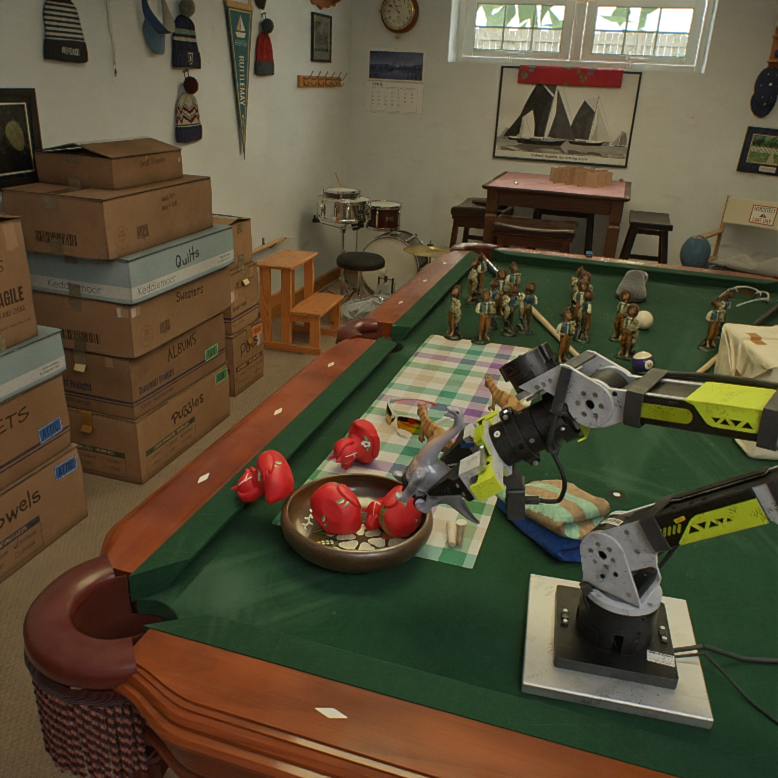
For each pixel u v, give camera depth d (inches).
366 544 43.04
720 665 35.86
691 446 57.99
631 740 29.50
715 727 32.32
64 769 35.10
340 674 32.03
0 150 93.44
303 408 57.40
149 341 100.45
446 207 208.14
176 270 102.75
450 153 202.37
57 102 101.98
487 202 167.19
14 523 84.72
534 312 87.77
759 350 56.64
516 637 37.05
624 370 33.27
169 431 109.96
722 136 180.82
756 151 179.35
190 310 109.46
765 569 43.33
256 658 32.71
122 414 101.97
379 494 47.07
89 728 32.86
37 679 32.67
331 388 61.21
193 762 31.47
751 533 46.83
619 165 189.85
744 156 180.53
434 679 32.08
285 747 28.80
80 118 106.75
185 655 32.69
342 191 179.00
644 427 60.86
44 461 88.61
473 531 45.55
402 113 202.33
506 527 46.21
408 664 35.00
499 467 34.05
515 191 163.75
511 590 40.48
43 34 97.62
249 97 152.43
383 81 200.84
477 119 196.97
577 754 28.78
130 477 105.44
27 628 33.69
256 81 154.13
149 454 105.78
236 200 154.15
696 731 32.07
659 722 32.44
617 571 33.54
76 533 93.89
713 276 105.49
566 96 187.87
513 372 34.48
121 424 102.24
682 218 190.37
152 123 123.00
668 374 32.28
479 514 47.37
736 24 171.57
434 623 37.73
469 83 194.29
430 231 212.08
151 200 97.56
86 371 101.21
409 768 27.86
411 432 57.29
